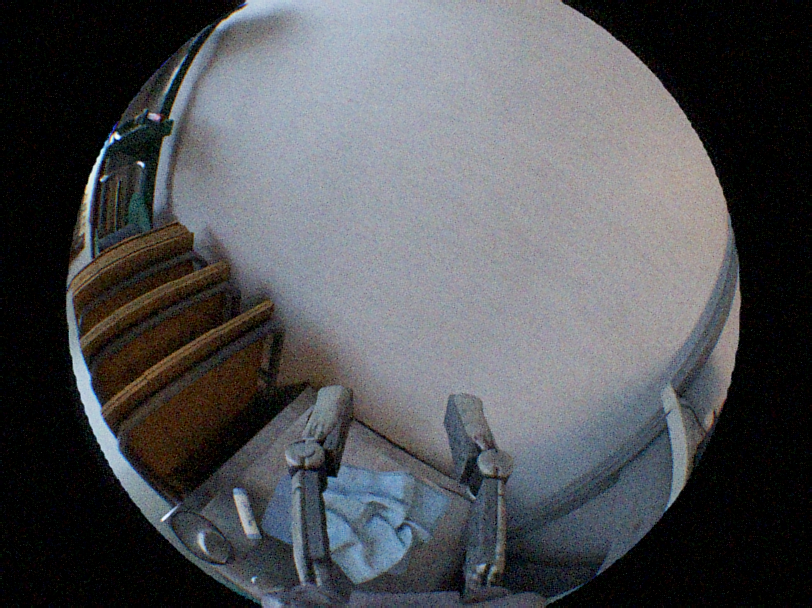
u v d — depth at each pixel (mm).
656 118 216
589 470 456
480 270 419
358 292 516
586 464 455
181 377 343
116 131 368
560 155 316
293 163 475
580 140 296
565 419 443
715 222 212
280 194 510
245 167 522
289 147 466
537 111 304
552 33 231
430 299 467
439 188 399
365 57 354
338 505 373
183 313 480
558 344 407
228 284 547
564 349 406
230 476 391
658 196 269
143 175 579
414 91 355
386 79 360
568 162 315
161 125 409
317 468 76
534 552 638
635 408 379
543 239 367
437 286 454
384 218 448
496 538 53
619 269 333
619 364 373
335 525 338
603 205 315
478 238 403
